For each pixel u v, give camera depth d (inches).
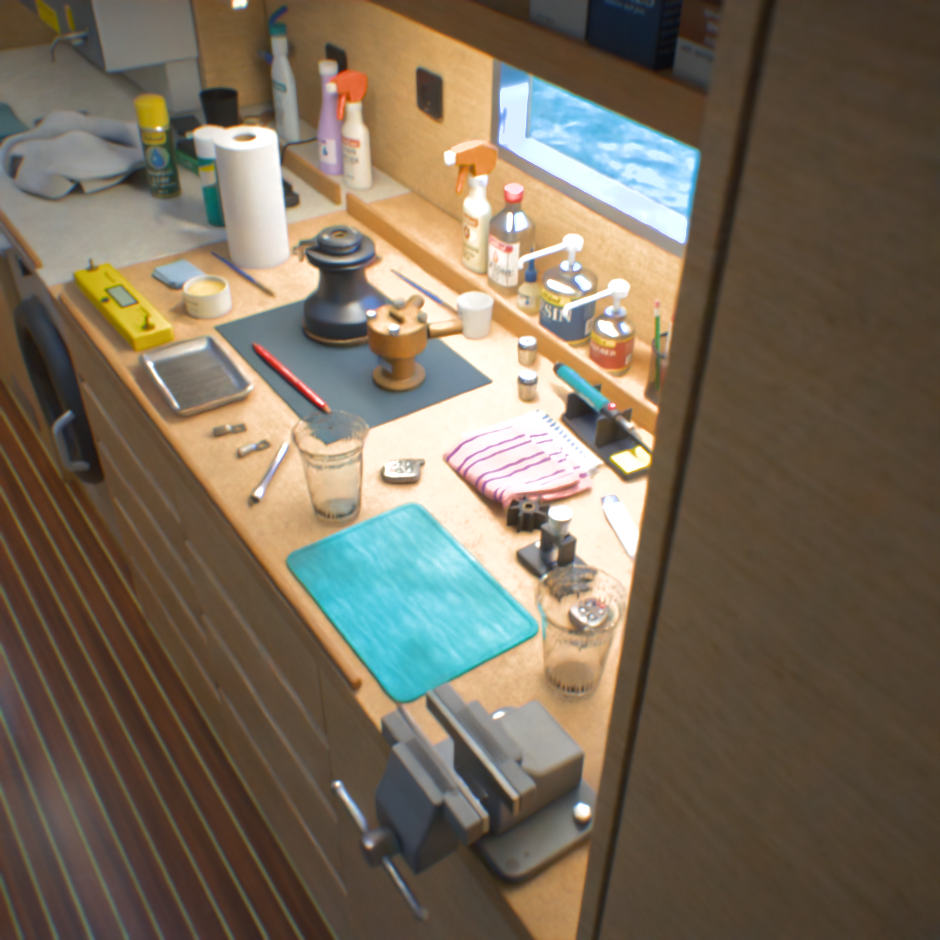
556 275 64.85
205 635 71.61
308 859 69.01
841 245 15.31
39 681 88.92
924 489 15.63
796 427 17.38
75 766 82.22
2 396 122.68
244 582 55.86
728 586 20.47
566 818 38.98
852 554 17.35
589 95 41.41
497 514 53.62
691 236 17.85
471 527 52.78
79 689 88.29
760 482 18.60
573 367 63.35
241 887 74.36
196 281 69.89
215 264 75.10
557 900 37.00
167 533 69.87
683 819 25.25
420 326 60.17
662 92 38.03
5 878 74.72
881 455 16.08
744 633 20.58
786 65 15.01
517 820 38.49
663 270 63.69
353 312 65.42
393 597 48.59
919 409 15.19
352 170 85.12
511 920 37.26
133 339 64.87
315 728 54.59
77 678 89.23
